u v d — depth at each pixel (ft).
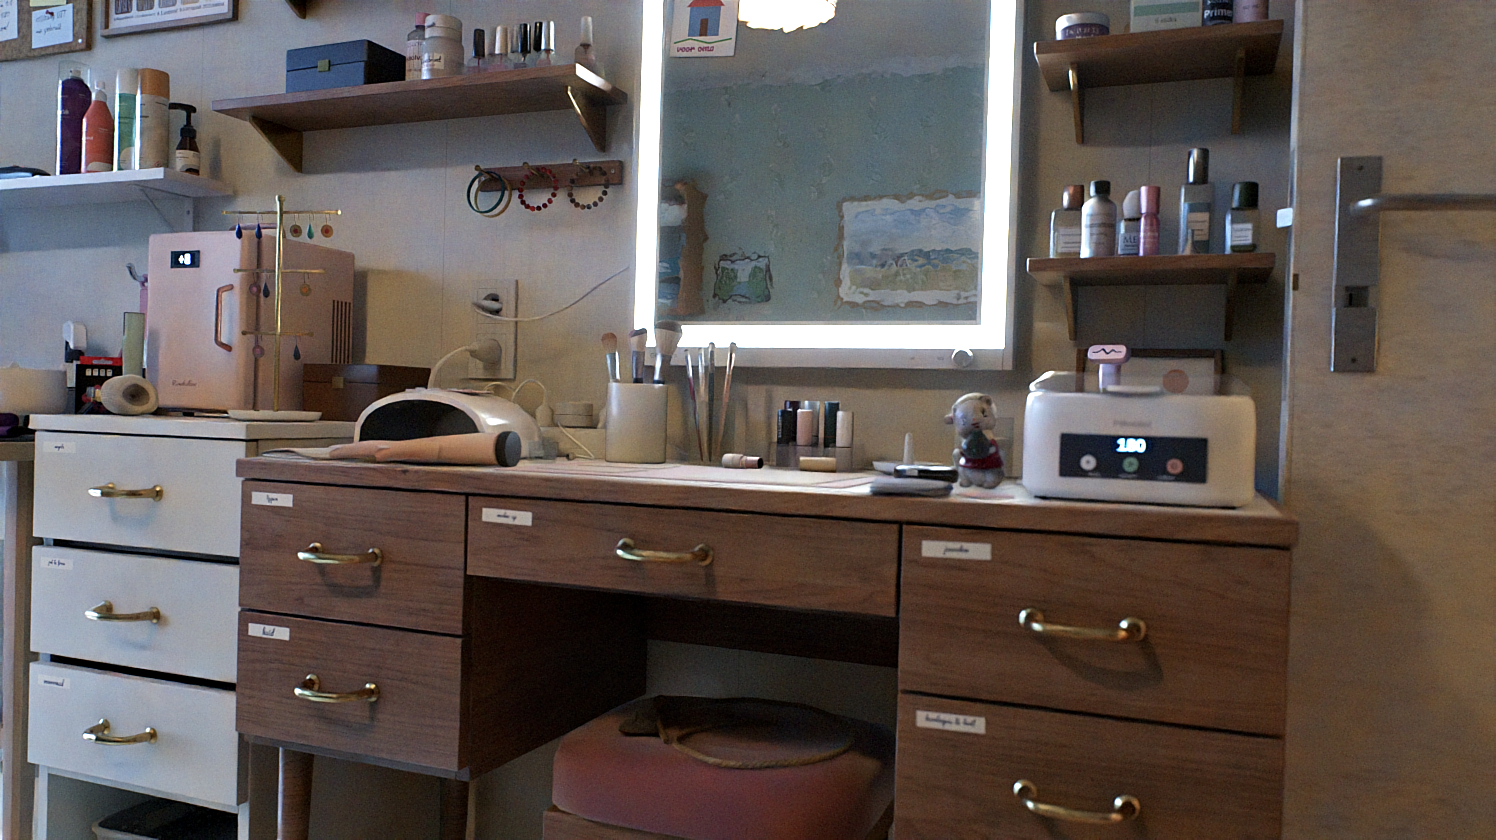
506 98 5.292
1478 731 3.484
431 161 5.762
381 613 4.022
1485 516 3.477
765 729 4.247
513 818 5.571
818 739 4.112
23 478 5.000
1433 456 3.521
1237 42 3.939
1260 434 4.300
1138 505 3.164
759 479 3.676
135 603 4.665
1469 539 3.490
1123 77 4.377
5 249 6.981
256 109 5.632
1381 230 3.565
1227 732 2.990
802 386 5.000
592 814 3.843
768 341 4.933
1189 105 4.396
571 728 4.606
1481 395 3.480
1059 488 3.251
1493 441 3.470
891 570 3.315
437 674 3.929
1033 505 3.149
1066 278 4.224
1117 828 3.074
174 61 6.442
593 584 3.694
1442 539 3.513
